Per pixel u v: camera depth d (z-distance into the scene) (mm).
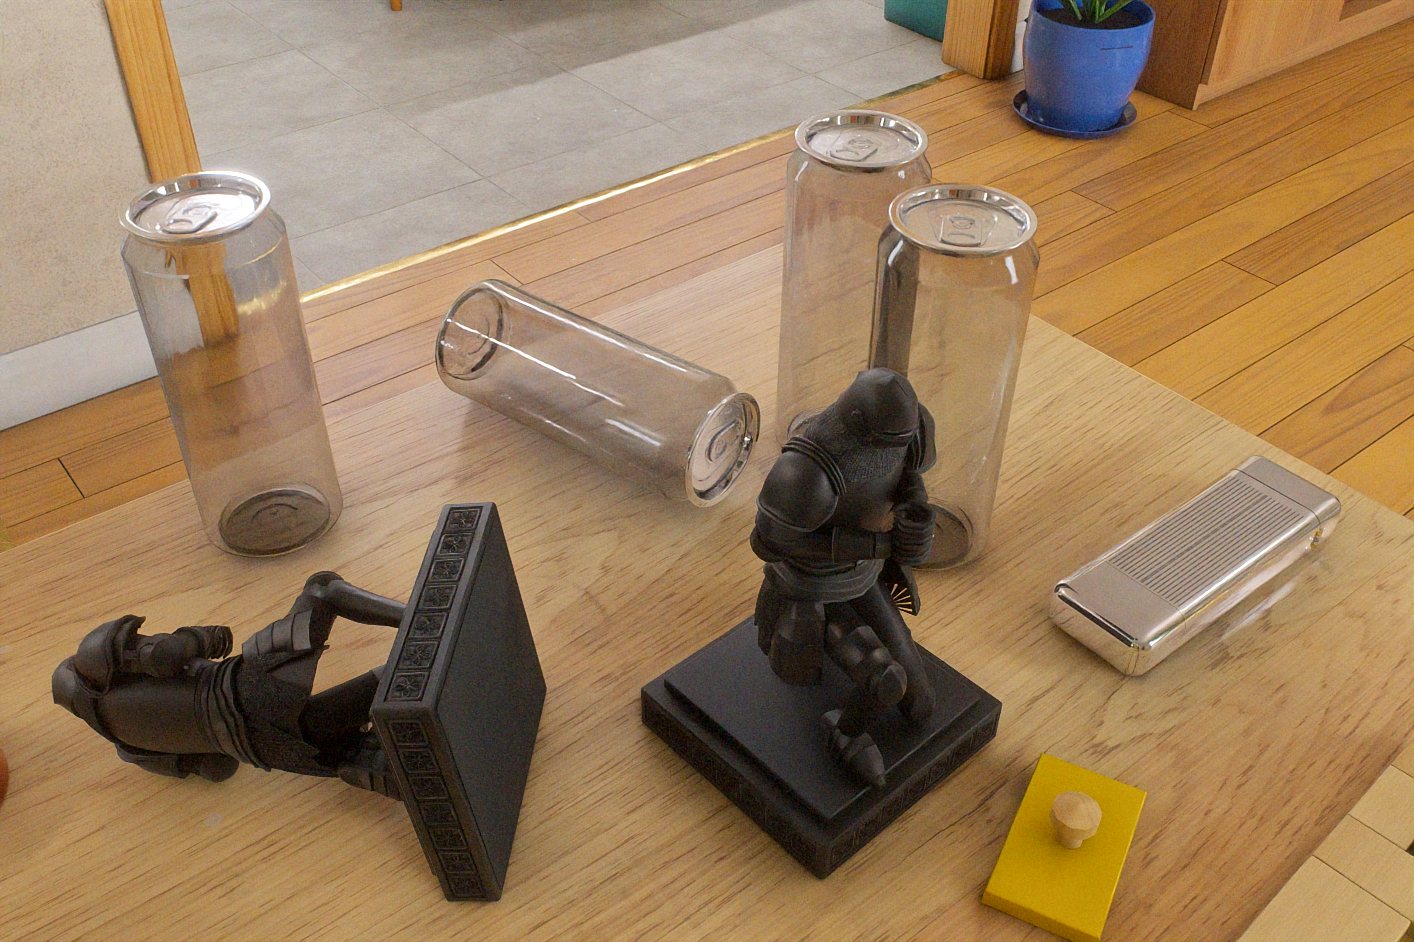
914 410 427
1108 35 2636
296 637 484
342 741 519
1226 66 2858
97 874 495
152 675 486
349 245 2417
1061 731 551
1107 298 2284
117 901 486
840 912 484
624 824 514
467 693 456
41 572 624
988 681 572
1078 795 492
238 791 525
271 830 511
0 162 1806
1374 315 2244
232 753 496
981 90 2983
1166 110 2902
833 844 483
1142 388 745
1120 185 2618
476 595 471
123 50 1819
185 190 565
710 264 2369
